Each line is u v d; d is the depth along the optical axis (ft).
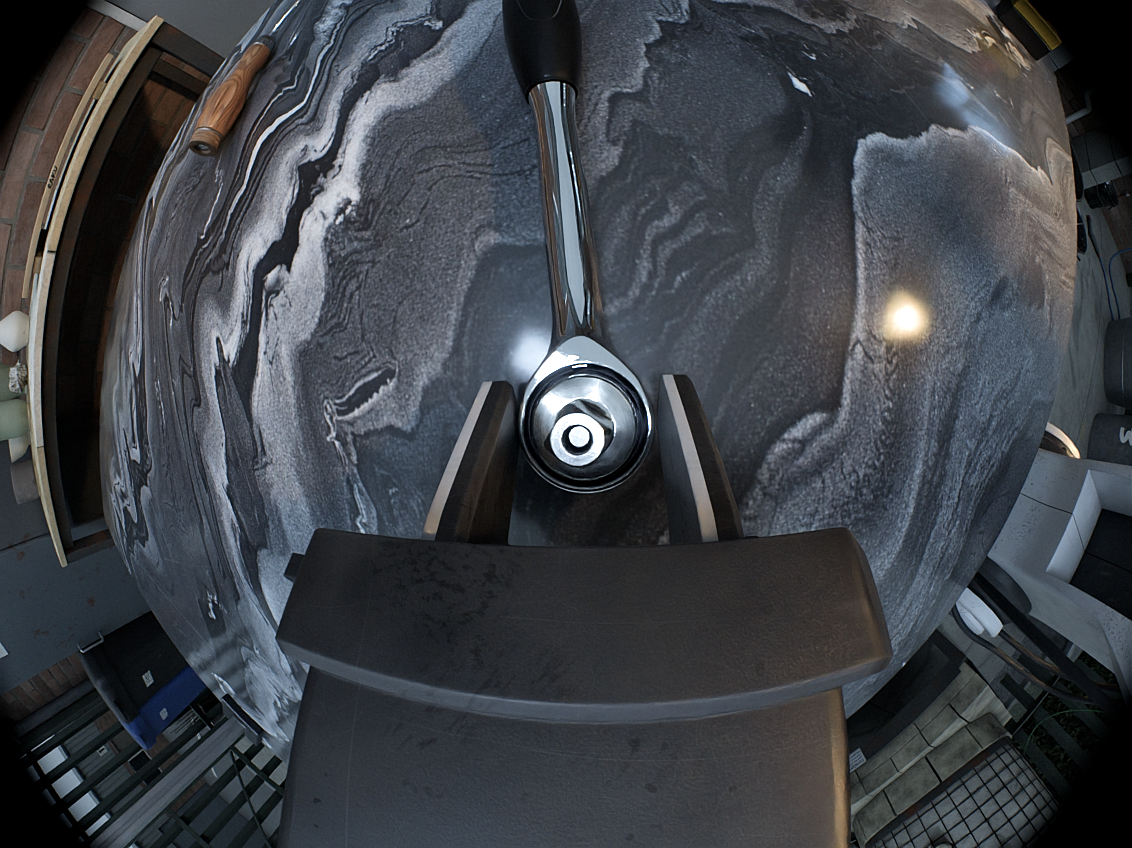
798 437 0.390
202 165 0.475
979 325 0.312
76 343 1.329
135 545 0.737
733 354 0.391
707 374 0.399
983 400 0.325
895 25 0.213
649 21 0.327
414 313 0.438
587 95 0.366
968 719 1.146
